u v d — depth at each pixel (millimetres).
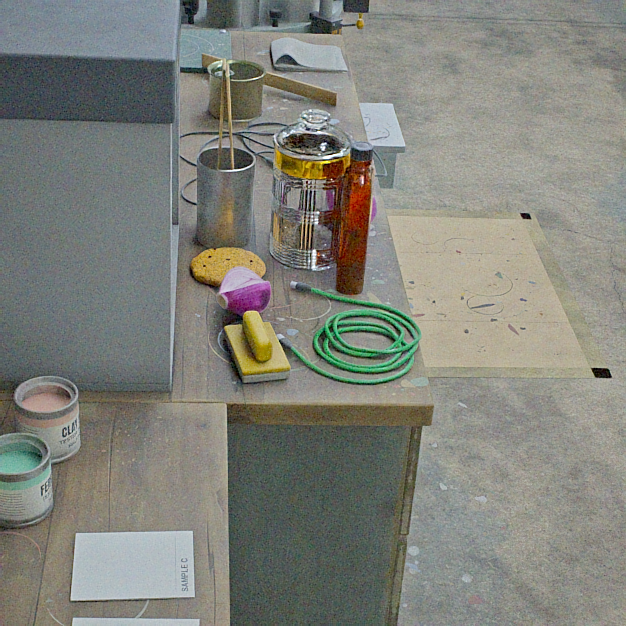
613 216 4154
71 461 1477
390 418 1623
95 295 1525
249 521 1709
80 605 1283
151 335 1560
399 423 1628
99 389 1596
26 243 1483
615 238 4022
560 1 6089
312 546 1739
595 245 3974
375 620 1819
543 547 2760
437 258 3839
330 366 1676
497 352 3412
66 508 1406
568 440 3097
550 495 2913
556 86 5126
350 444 1653
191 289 1823
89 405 1571
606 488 2947
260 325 1657
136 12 1498
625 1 6150
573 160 4516
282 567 1756
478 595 2623
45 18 1461
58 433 1452
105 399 1584
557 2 6073
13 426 1526
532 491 2922
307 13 2986
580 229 4061
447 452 3028
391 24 5656
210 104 2360
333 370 1669
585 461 3030
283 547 1737
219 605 1294
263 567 1753
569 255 3907
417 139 4592
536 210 4158
